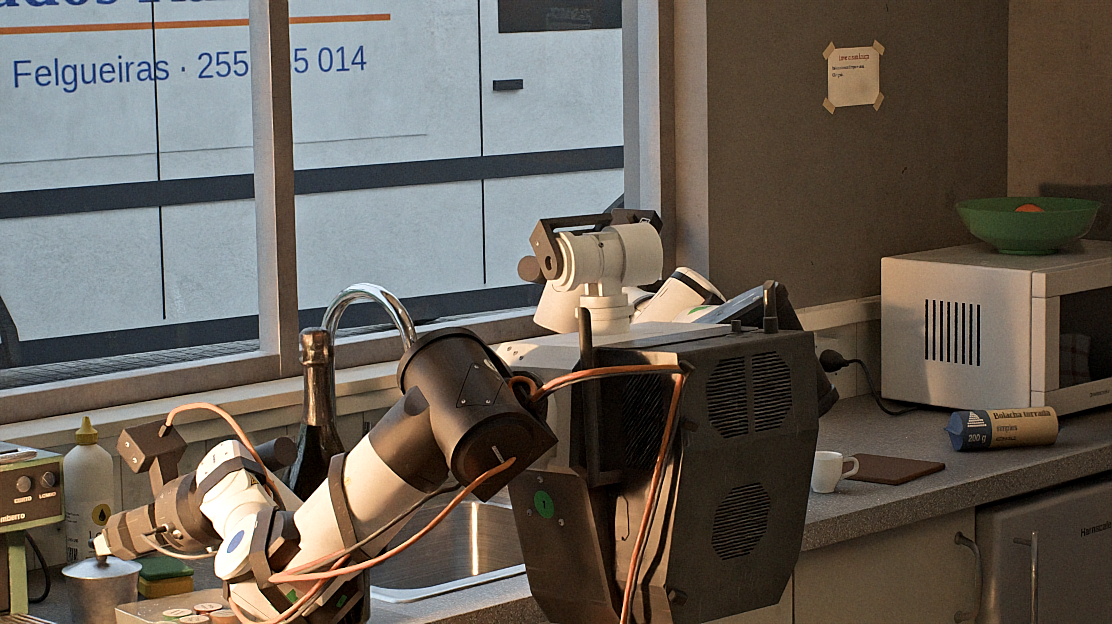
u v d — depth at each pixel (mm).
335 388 3870
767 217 4663
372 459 2619
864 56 4816
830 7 4736
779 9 4637
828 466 4007
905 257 4733
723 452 2622
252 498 2862
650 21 4542
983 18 5066
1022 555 4213
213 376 3913
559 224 2773
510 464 2581
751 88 4603
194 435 3775
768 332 2701
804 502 2730
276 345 4002
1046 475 4241
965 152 5062
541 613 3442
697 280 3157
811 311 4745
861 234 4857
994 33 5095
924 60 4946
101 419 3678
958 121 5037
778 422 2722
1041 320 4507
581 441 2646
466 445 2550
